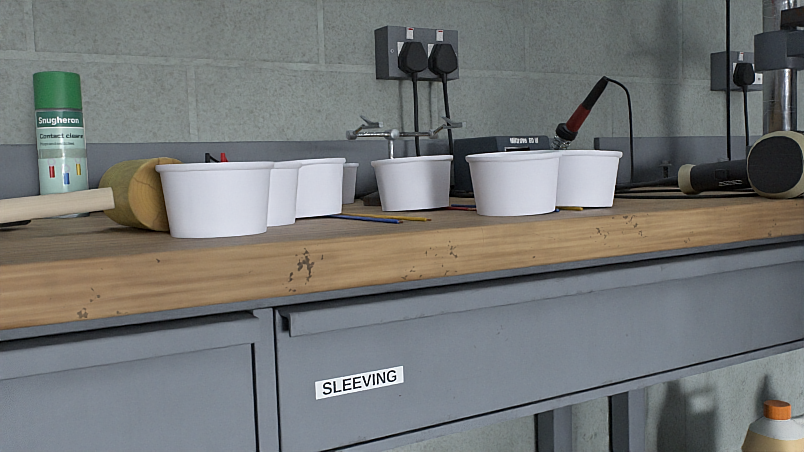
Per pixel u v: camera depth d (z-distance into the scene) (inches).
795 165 34.23
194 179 24.01
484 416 27.70
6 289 18.58
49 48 43.90
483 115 59.57
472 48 58.77
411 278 24.40
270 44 50.57
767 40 57.71
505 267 26.30
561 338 29.40
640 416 66.48
